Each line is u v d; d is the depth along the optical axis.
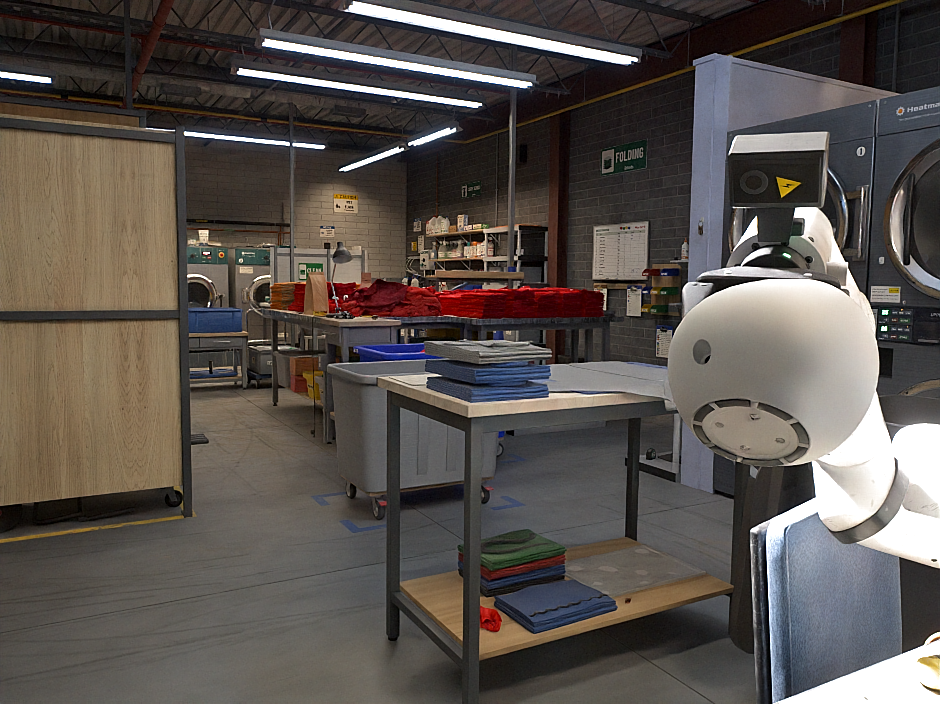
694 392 0.410
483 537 3.498
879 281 3.357
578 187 8.659
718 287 0.562
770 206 0.565
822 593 0.987
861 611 1.101
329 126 9.328
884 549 0.827
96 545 3.335
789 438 0.400
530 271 9.191
